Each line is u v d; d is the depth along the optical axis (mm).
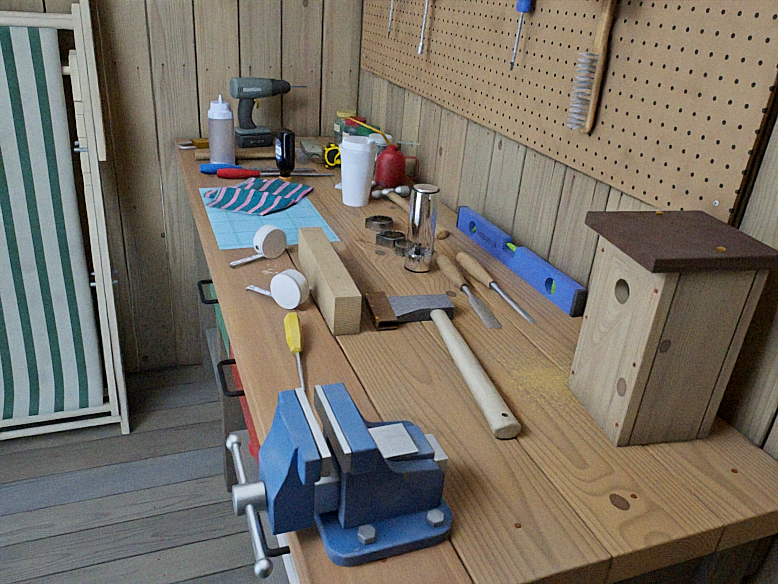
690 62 862
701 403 812
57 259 1963
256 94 1955
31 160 1843
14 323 1966
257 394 865
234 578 1624
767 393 825
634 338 769
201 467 1970
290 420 619
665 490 752
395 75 1822
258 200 1532
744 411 861
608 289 819
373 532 634
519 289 1218
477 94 1400
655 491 750
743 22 783
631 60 962
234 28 1976
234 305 1084
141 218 2134
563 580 646
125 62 1915
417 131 1772
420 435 690
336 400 653
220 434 2113
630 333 776
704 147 853
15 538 1689
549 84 1156
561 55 1116
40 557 1641
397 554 643
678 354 765
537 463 781
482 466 768
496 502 716
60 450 1995
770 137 789
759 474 789
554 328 1089
